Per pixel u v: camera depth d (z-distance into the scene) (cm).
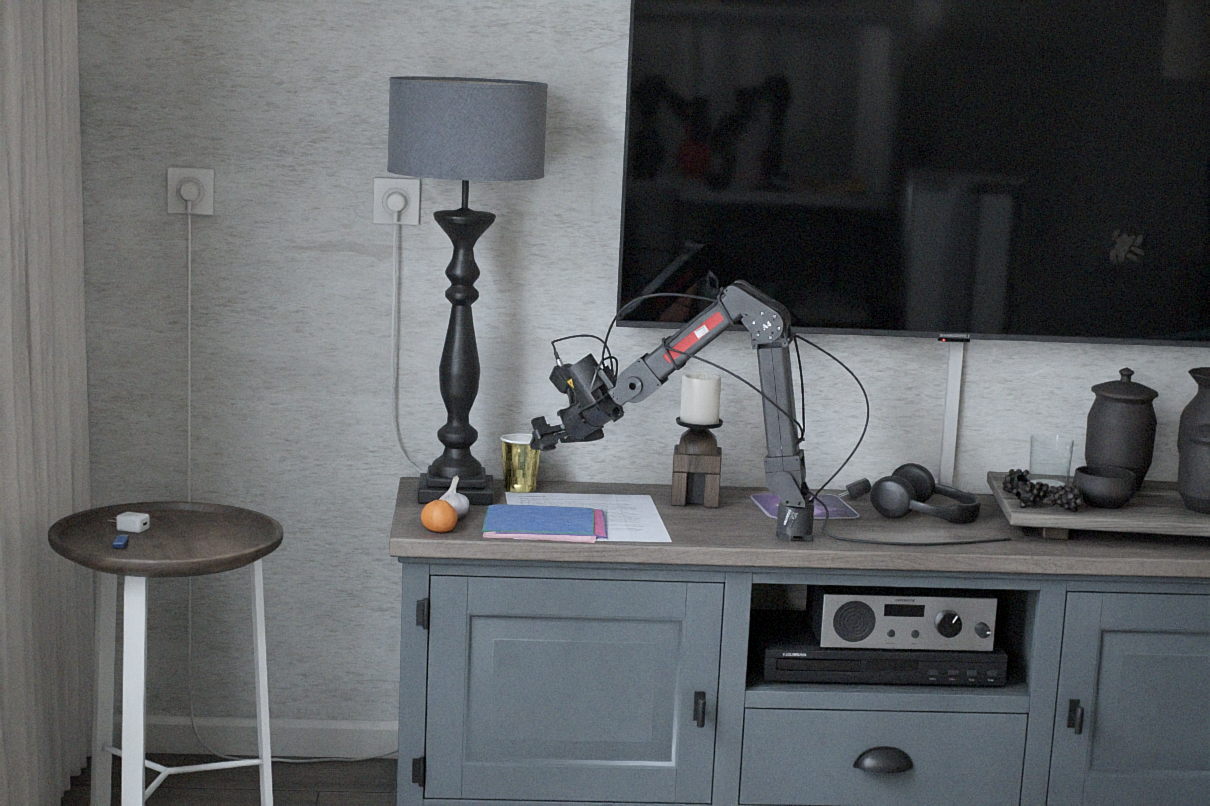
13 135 300.7
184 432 367.5
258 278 362.8
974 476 377.9
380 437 369.8
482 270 364.8
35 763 320.2
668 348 332.7
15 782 314.4
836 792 340.9
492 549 326.7
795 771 339.7
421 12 355.2
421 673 332.5
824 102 356.2
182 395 366.2
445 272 346.8
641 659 334.3
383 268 363.7
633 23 351.5
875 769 337.7
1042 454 377.8
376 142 359.2
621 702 335.6
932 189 360.4
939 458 376.8
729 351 370.4
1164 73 358.6
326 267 363.1
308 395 367.5
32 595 320.5
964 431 376.1
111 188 358.1
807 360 371.6
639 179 357.0
